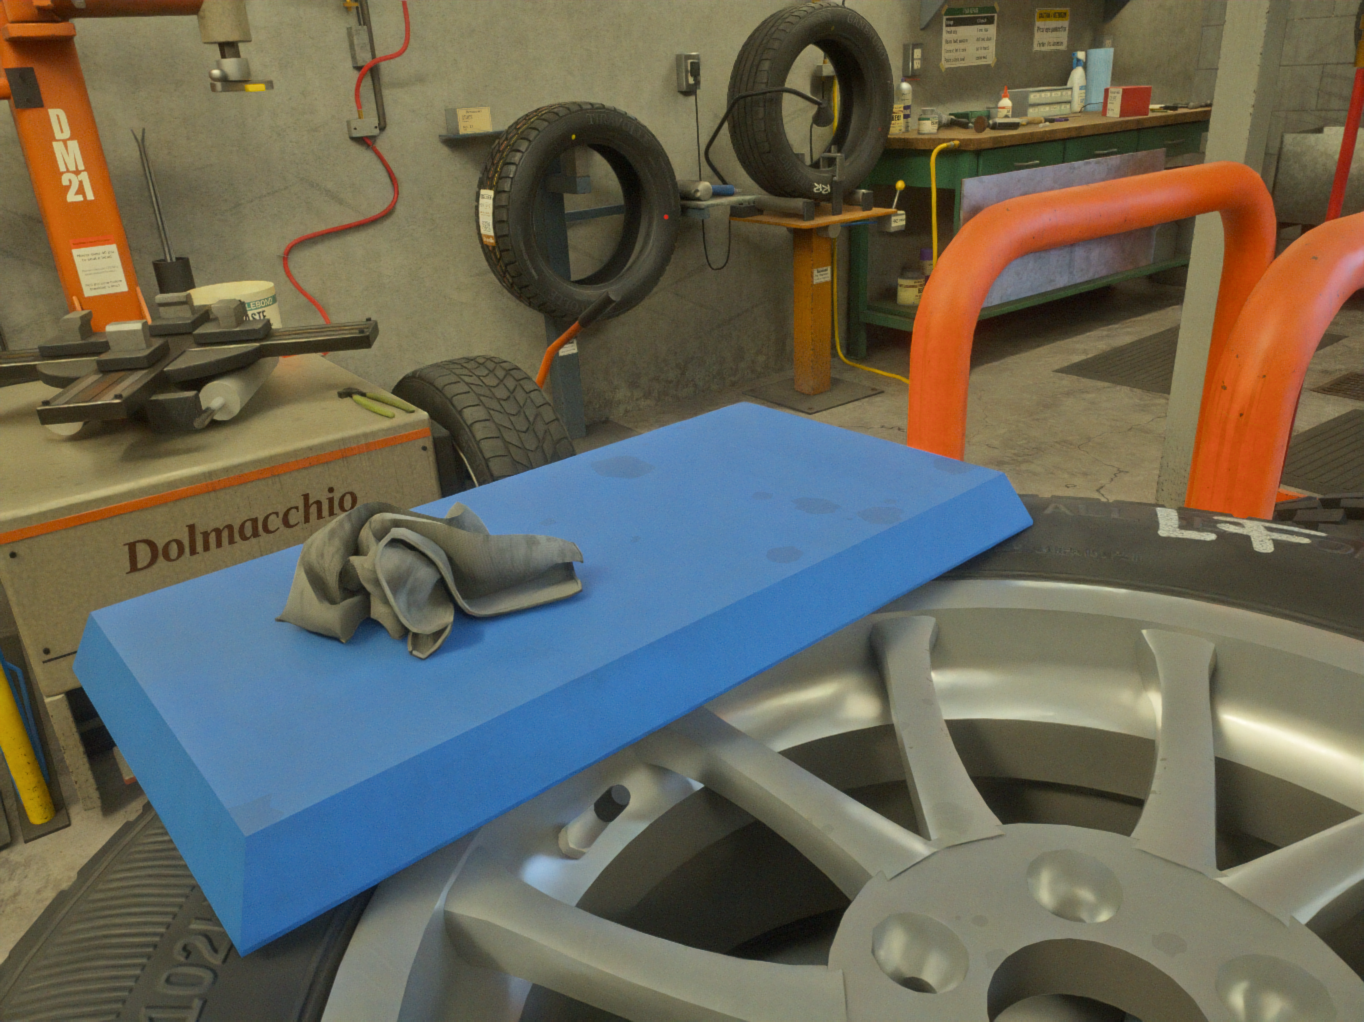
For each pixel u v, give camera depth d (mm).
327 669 384
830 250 3591
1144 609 480
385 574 382
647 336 3653
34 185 2257
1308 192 4481
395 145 2924
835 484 527
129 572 1642
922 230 4357
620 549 468
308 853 309
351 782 320
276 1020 287
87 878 341
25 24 2013
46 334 2545
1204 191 946
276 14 2644
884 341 4418
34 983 295
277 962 303
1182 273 5146
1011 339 4385
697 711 442
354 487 1832
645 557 459
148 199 2592
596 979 328
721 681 407
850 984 326
